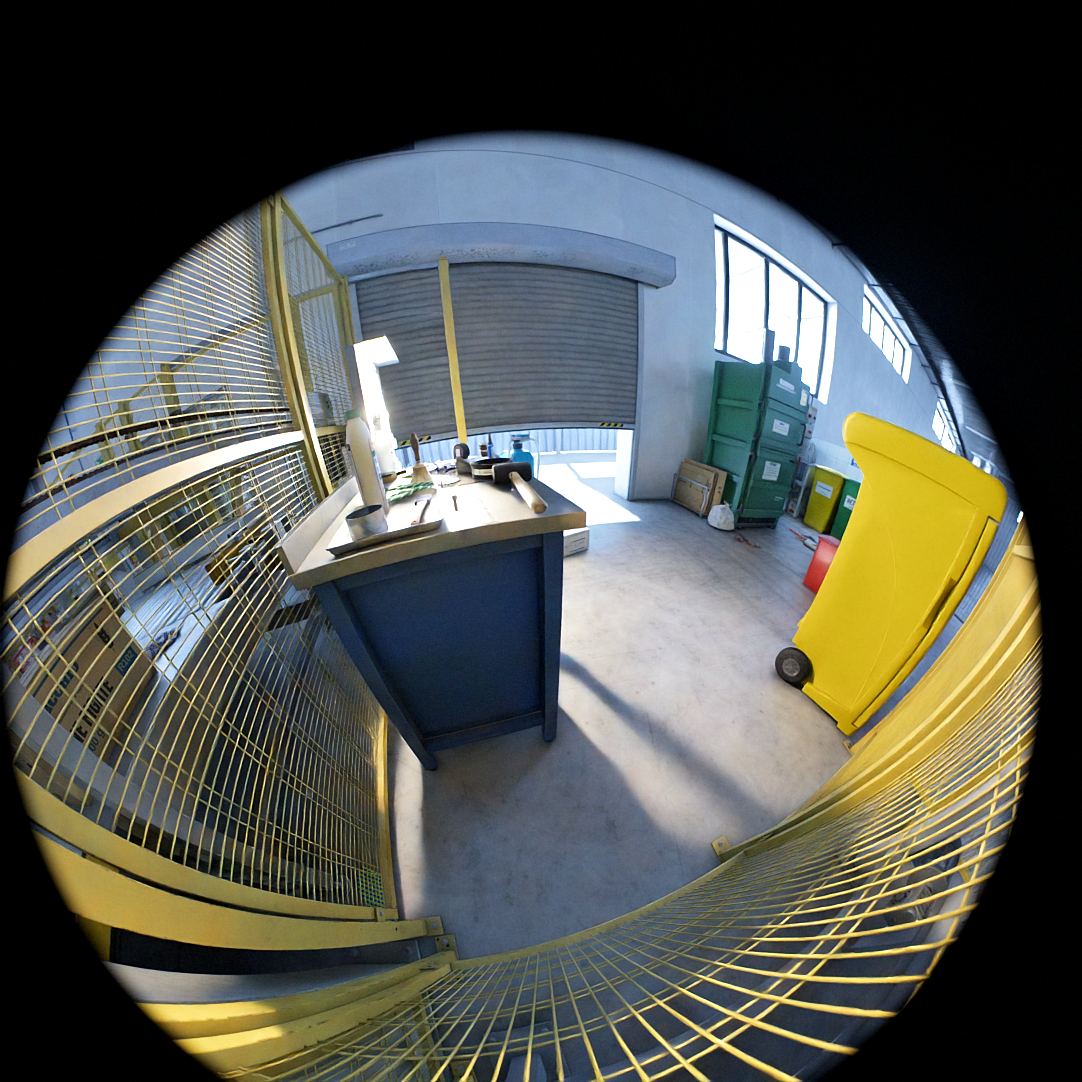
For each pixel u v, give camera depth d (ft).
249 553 2.440
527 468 2.230
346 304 2.777
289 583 3.750
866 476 1.868
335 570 1.548
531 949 1.678
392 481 3.023
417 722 3.070
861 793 0.966
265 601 2.820
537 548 2.088
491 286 4.755
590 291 5.143
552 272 4.606
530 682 3.101
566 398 7.648
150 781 0.960
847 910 1.182
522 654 2.795
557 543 1.949
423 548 1.634
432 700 2.897
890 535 1.877
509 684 3.035
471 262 4.076
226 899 0.615
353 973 1.377
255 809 2.178
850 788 1.113
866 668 2.713
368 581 1.786
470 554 1.872
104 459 2.008
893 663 2.240
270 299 0.987
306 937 0.876
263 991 0.607
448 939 2.148
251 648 2.696
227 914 0.557
